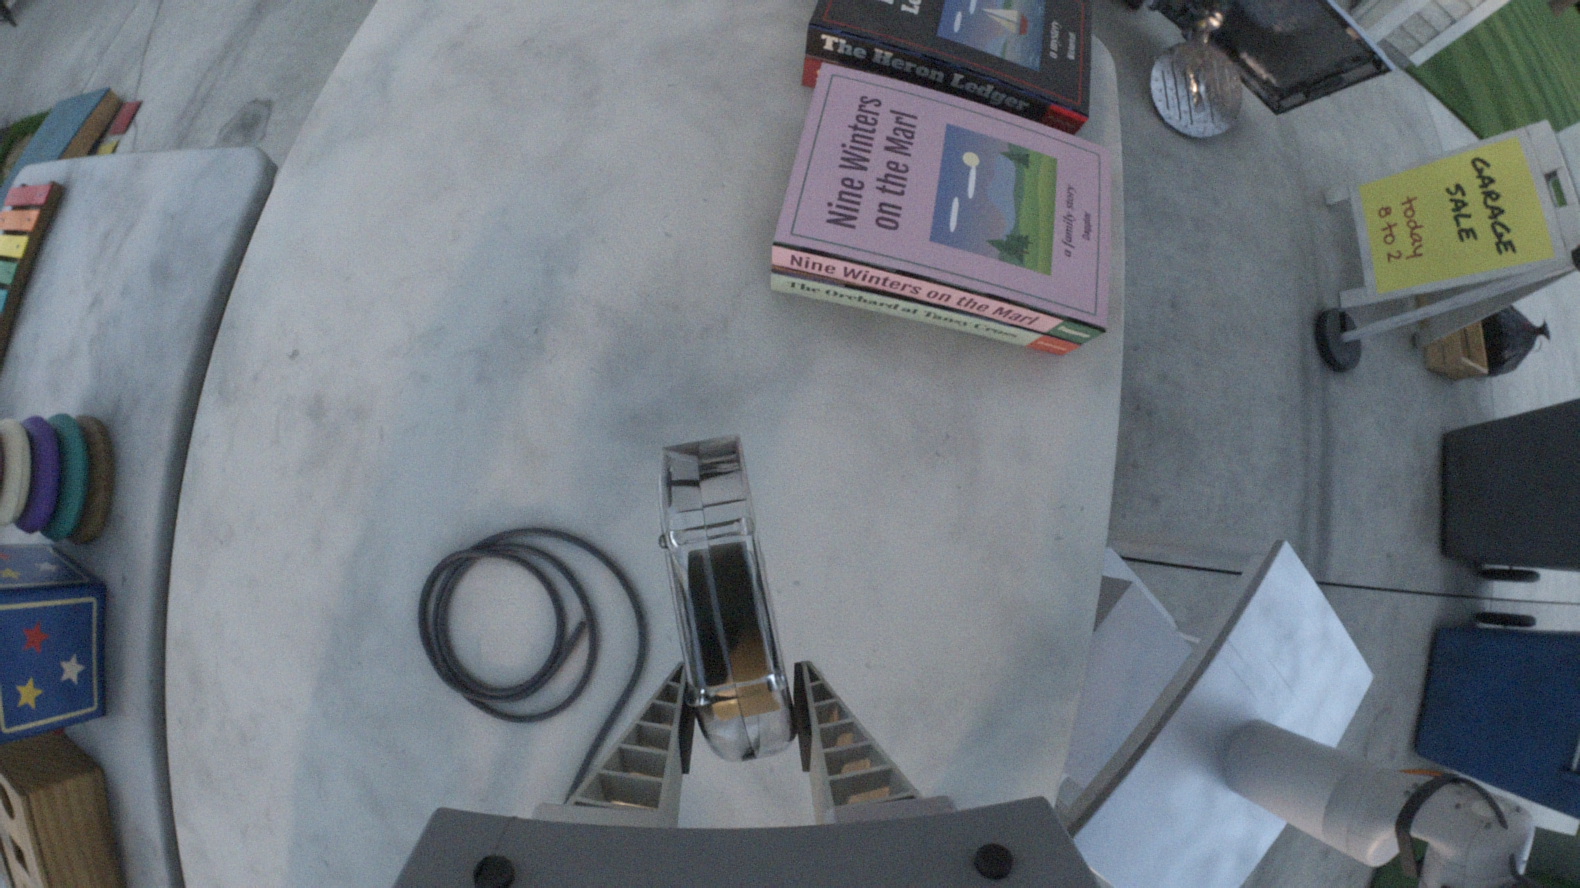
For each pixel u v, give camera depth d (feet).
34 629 0.607
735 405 1.159
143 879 0.730
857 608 1.124
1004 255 1.059
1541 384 4.971
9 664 0.501
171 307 1.027
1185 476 3.870
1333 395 4.186
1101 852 1.457
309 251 1.101
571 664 1.047
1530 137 2.370
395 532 1.041
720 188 1.227
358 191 1.136
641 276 1.178
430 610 1.027
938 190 1.065
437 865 0.189
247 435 1.020
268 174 1.151
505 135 1.196
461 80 1.207
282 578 0.987
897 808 0.317
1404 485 4.181
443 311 1.121
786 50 1.306
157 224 1.047
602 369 1.141
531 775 0.999
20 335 0.903
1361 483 4.098
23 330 0.908
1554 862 1.665
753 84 1.279
